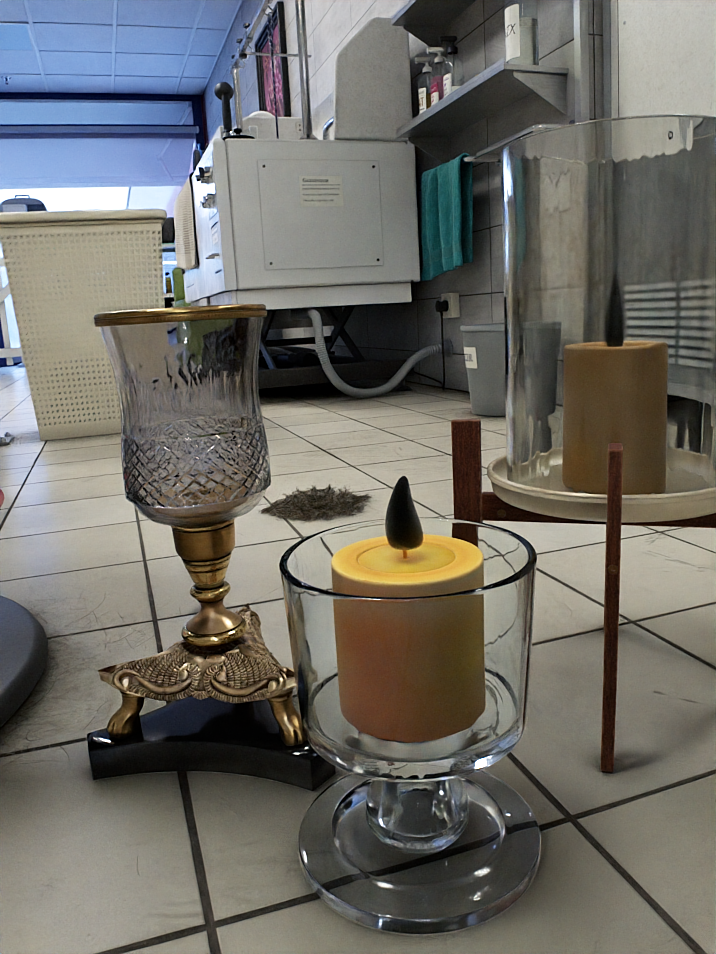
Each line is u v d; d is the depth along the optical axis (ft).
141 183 29.038
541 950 1.074
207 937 1.133
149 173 28.699
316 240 8.131
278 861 1.294
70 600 2.623
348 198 8.157
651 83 5.325
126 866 1.296
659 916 1.119
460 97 6.503
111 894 1.230
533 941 1.091
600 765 1.482
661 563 2.656
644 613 2.241
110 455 5.601
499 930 1.116
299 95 13.325
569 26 5.843
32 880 1.268
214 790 1.506
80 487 4.517
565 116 6.059
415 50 8.571
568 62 5.921
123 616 2.453
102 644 2.241
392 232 8.401
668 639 2.058
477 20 7.169
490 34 6.980
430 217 7.766
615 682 1.433
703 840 1.275
